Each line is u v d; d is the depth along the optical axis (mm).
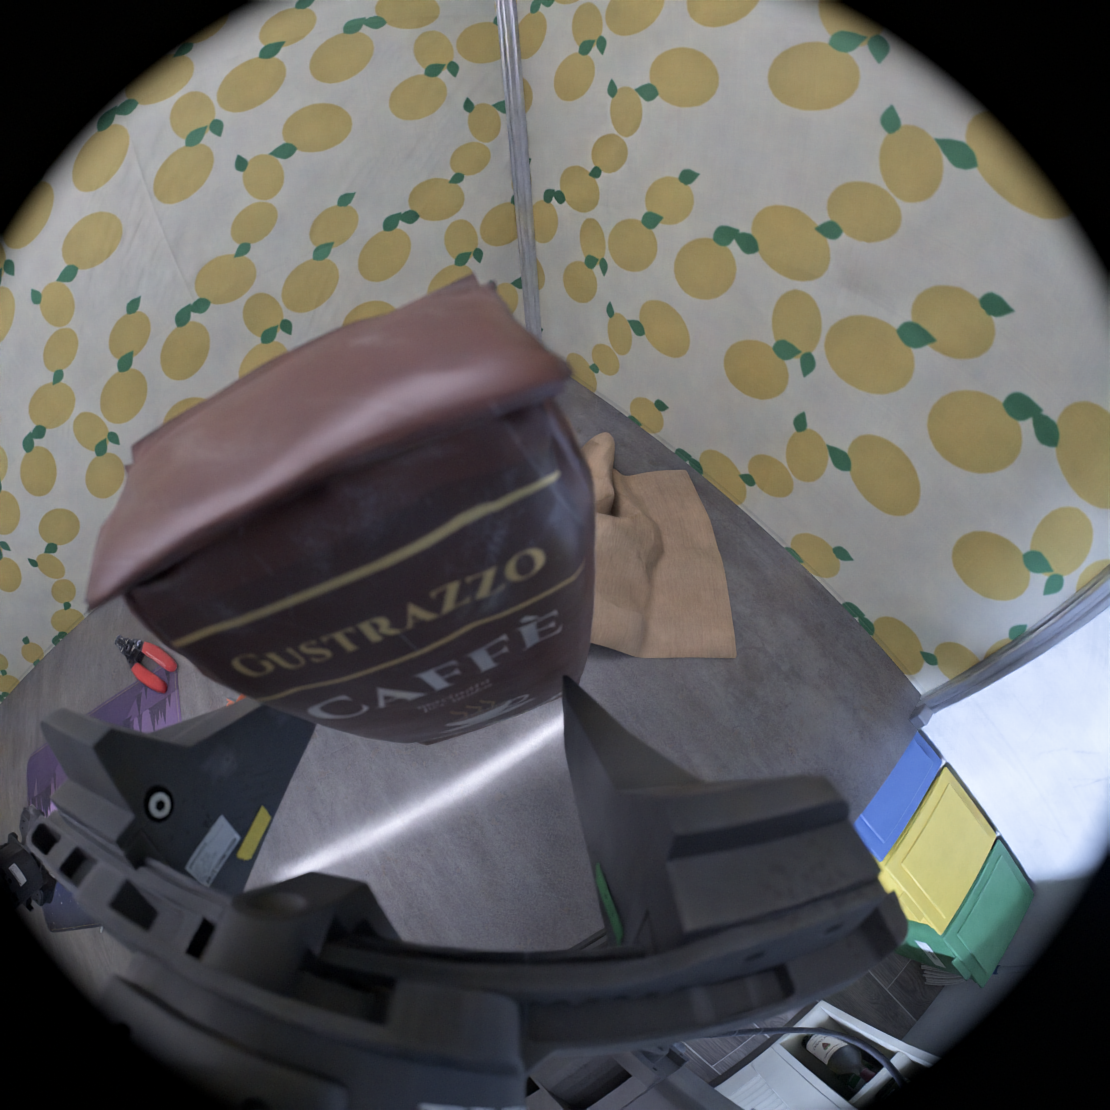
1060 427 126
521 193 449
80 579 411
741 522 476
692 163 261
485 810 321
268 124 223
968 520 229
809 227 223
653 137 266
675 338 429
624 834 61
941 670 300
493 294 53
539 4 188
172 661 390
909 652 335
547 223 475
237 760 77
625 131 282
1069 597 151
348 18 154
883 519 312
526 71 289
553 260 518
